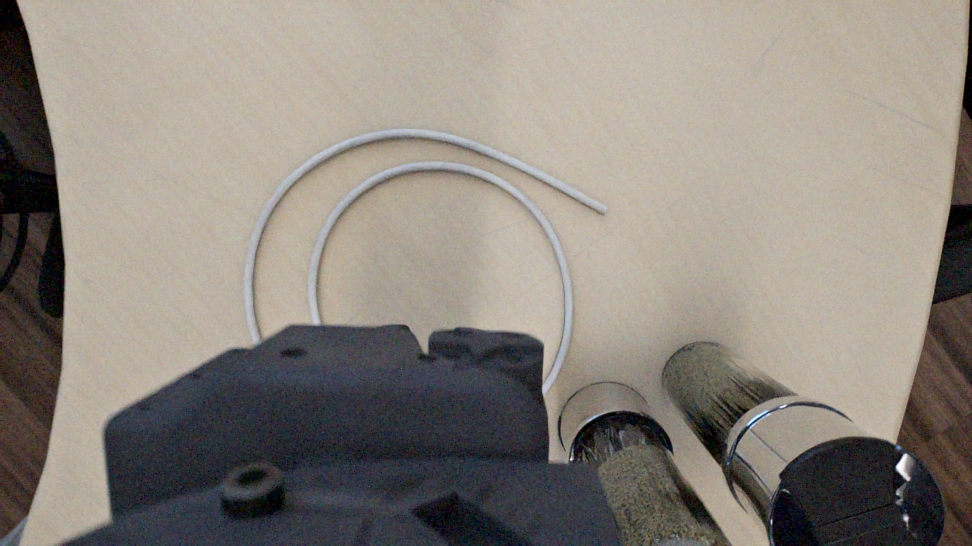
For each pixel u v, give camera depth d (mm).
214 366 89
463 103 241
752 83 234
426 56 239
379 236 253
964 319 975
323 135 246
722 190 242
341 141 246
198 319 263
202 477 69
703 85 235
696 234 246
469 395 65
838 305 248
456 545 50
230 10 239
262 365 68
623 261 249
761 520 150
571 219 247
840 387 254
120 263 261
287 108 245
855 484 142
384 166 247
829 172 238
